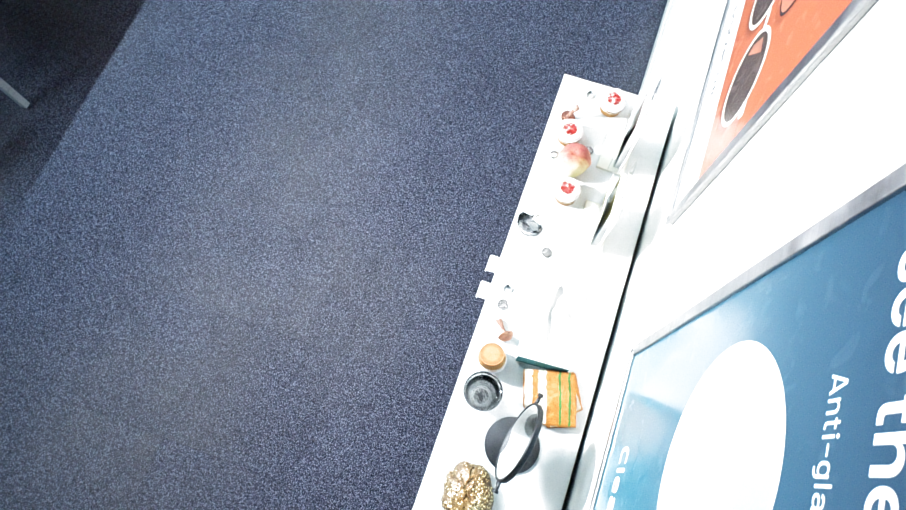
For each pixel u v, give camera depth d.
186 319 2.418
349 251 2.498
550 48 2.786
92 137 2.668
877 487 0.385
